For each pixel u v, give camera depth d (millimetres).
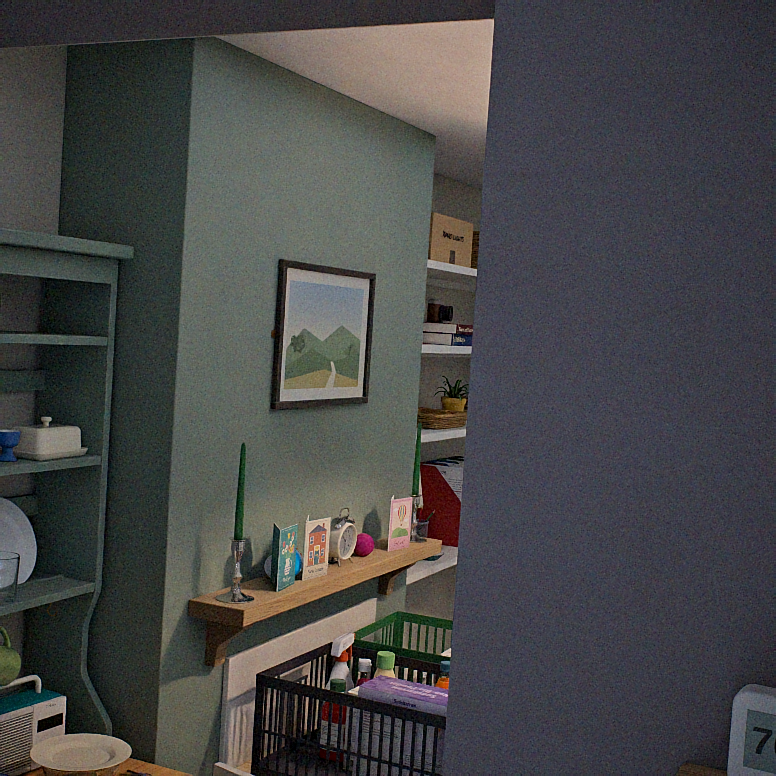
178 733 2620
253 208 2723
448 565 4160
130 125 2542
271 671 2804
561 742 707
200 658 2676
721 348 661
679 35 668
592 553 697
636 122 680
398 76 2816
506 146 715
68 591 2463
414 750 2586
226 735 2775
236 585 2628
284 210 2849
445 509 4437
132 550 2563
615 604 691
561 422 703
